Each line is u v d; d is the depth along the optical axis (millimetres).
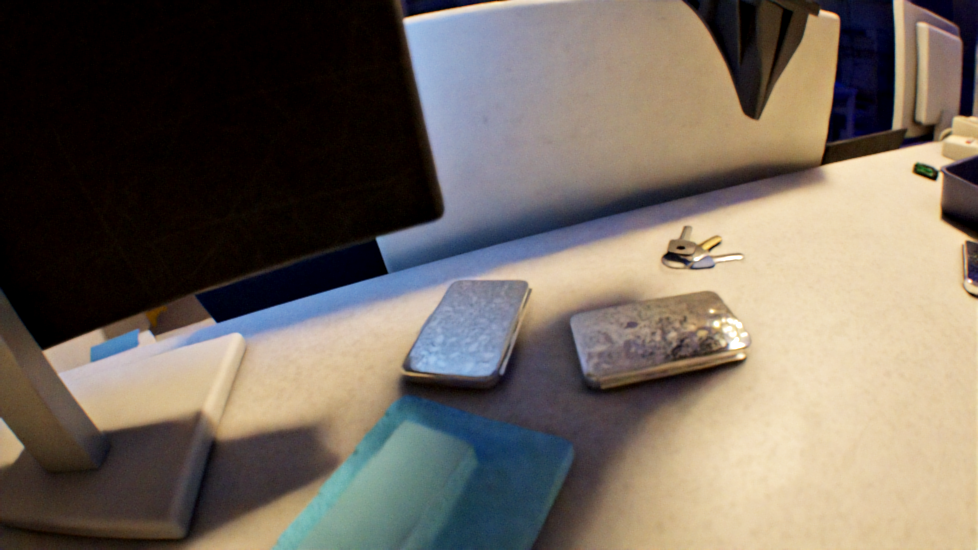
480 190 361
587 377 209
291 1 114
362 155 154
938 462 105
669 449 169
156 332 2627
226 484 183
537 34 292
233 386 260
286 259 169
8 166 96
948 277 200
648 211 385
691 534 131
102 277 143
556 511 155
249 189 148
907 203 309
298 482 184
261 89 128
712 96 357
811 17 318
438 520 136
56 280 133
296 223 161
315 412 229
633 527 141
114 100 108
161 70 110
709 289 264
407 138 155
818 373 179
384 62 136
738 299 248
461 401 221
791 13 178
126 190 129
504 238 396
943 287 194
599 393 208
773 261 275
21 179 102
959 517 79
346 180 158
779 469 142
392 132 152
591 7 286
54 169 109
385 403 228
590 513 151
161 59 108
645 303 249
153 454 181
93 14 85
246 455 202
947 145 401
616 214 391
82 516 134
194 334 336
